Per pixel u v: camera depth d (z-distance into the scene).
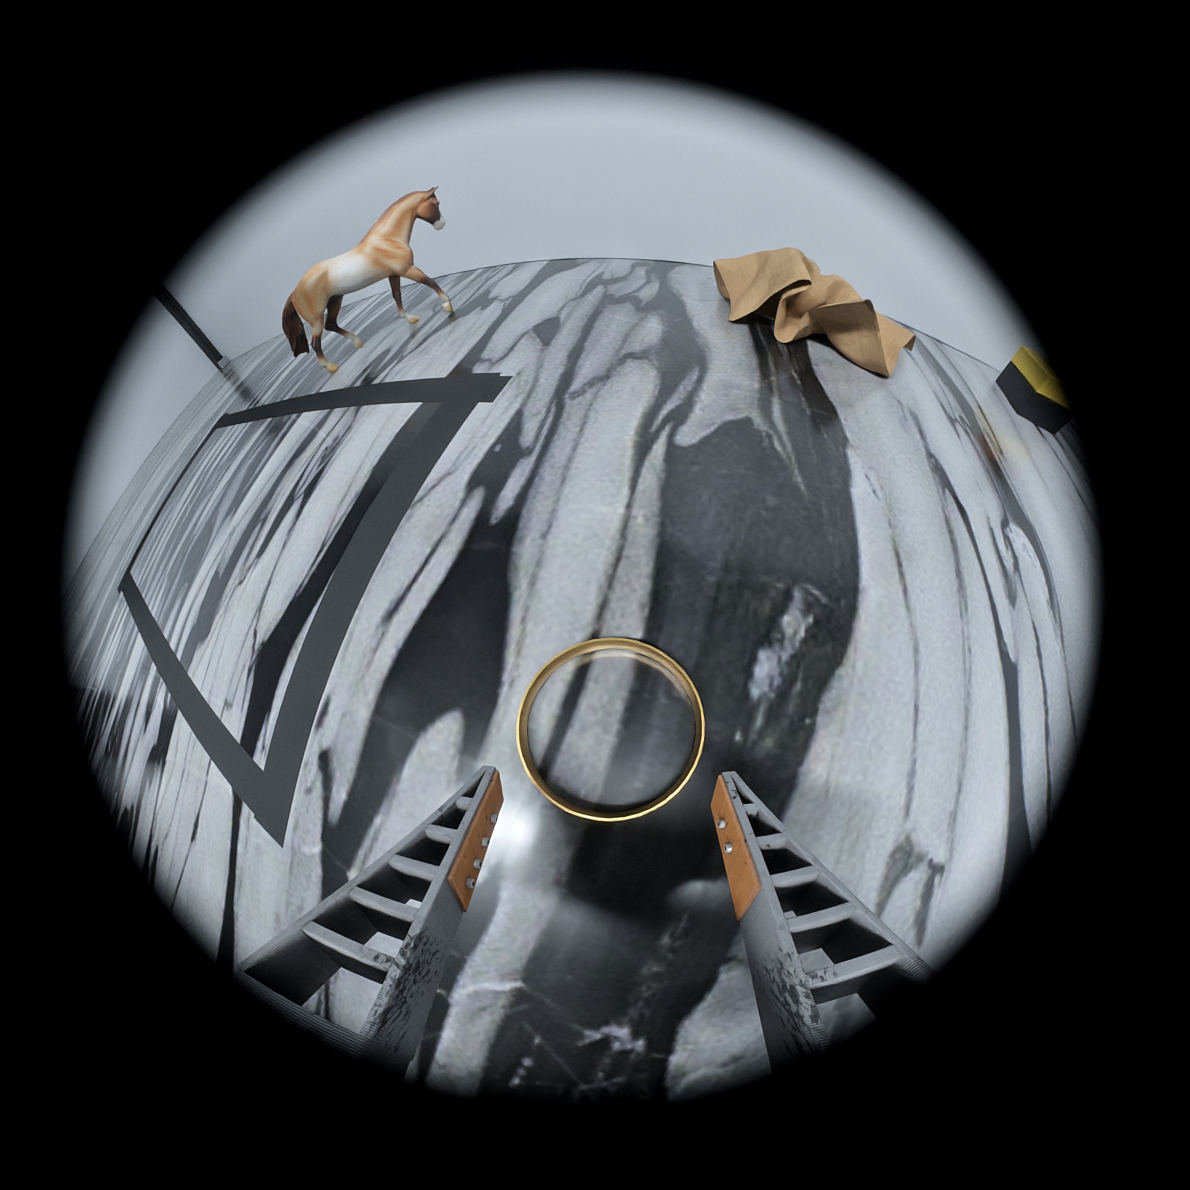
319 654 0.165
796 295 0.206
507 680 0.149
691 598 0.153
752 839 0.066
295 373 0.351
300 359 0.376
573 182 0.247
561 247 0.340
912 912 0.076
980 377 0.206
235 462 0.283
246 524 0.225
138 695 0.176
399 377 0.265
